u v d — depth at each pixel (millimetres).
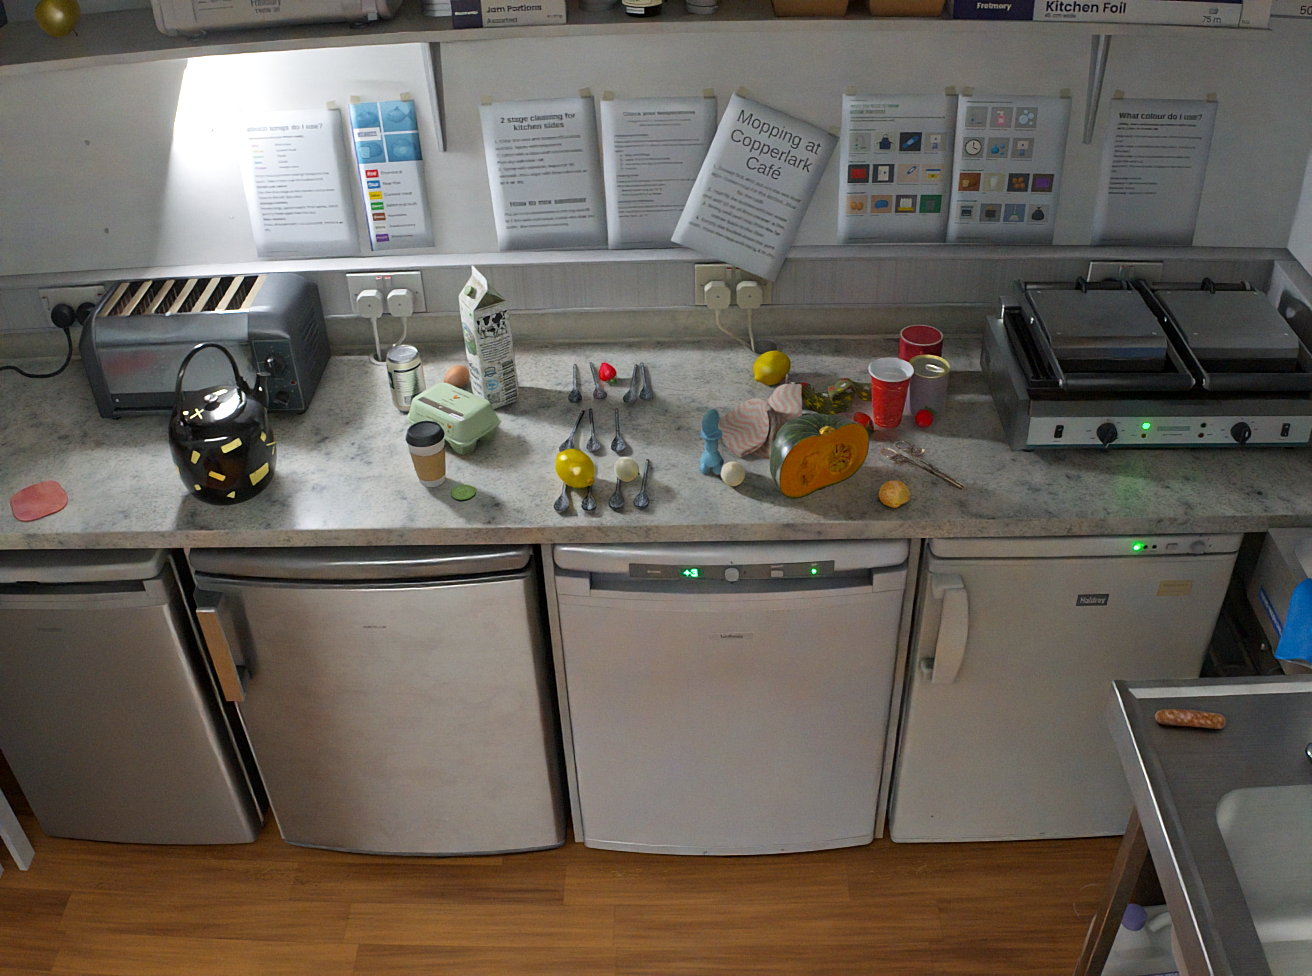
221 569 2133
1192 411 2123
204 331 2254
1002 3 1869
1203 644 2240
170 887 2577
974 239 2405
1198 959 1418
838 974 2393
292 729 2373
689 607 2162
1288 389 2019
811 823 2518
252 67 2211
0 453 2297
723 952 2442
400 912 2529
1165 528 2067
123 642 2253
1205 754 1654
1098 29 1883
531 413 2344
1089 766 2435
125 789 2501
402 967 2425
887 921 2485
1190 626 2212
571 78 2229
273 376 2262
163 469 2236
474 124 2281
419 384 2328
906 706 2395
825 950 2437
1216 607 2186
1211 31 1877
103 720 2377
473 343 2273
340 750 2395
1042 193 2344
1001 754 2412
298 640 2224
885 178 2335
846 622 2194
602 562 2117
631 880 2585
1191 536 2087
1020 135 2277
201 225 2401
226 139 2295
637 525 2074
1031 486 2127
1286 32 2140
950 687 2305
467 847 2568
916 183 2340
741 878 2582
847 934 2465
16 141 2287
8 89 2223
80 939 2467
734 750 2377
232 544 2107
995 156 2303
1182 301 2218
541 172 2335
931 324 2515
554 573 2161
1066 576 2140
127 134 2285
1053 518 2058
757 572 2109
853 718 2343
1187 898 1465
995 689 2306
